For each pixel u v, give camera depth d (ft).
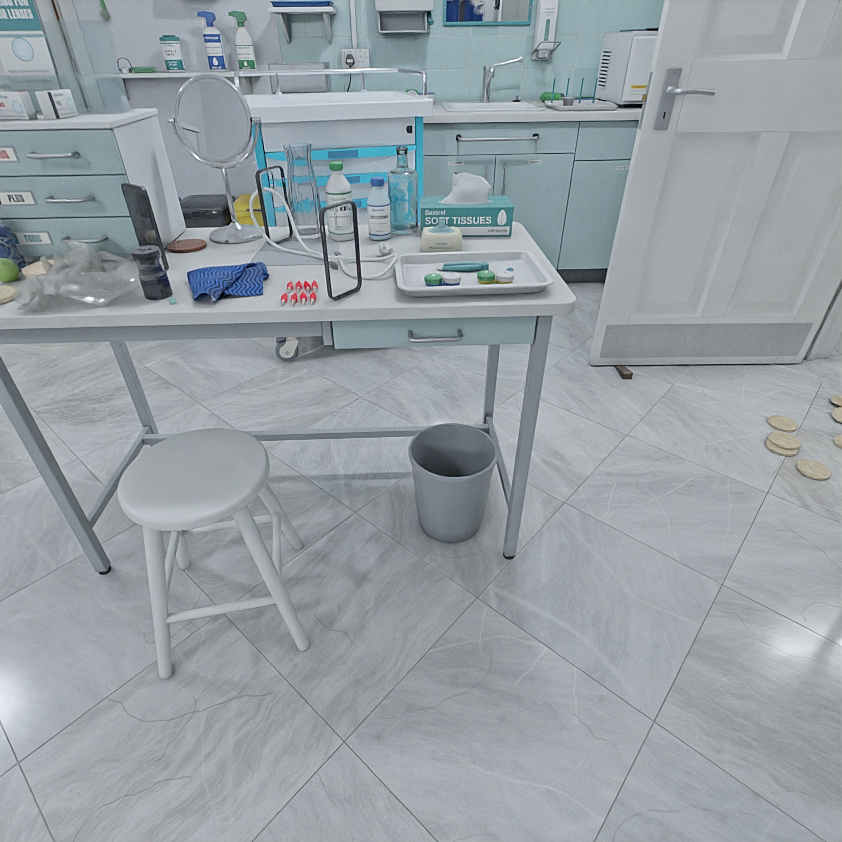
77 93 9.312
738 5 5.125
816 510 5.161
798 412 6.525
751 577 4.523
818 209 6.248
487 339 3.385
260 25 8.986
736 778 3.293
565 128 8.401
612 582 4.494
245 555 4.769
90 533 4.364
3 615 4.287
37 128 3.291
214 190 10.486
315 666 3.911
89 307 3.164
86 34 8.965
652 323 7.092
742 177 6.047
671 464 5.743
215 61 8.938
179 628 4.177
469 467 5.058
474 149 8.527
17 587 4.508
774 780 3.281
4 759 3.417
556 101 9.051
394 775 3.322
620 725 3.552
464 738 3.495
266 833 3.083
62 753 3.443
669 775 3.308
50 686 3.806
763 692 3.725
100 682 3.827
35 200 3.531
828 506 5.204
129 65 9.241
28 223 3.619
